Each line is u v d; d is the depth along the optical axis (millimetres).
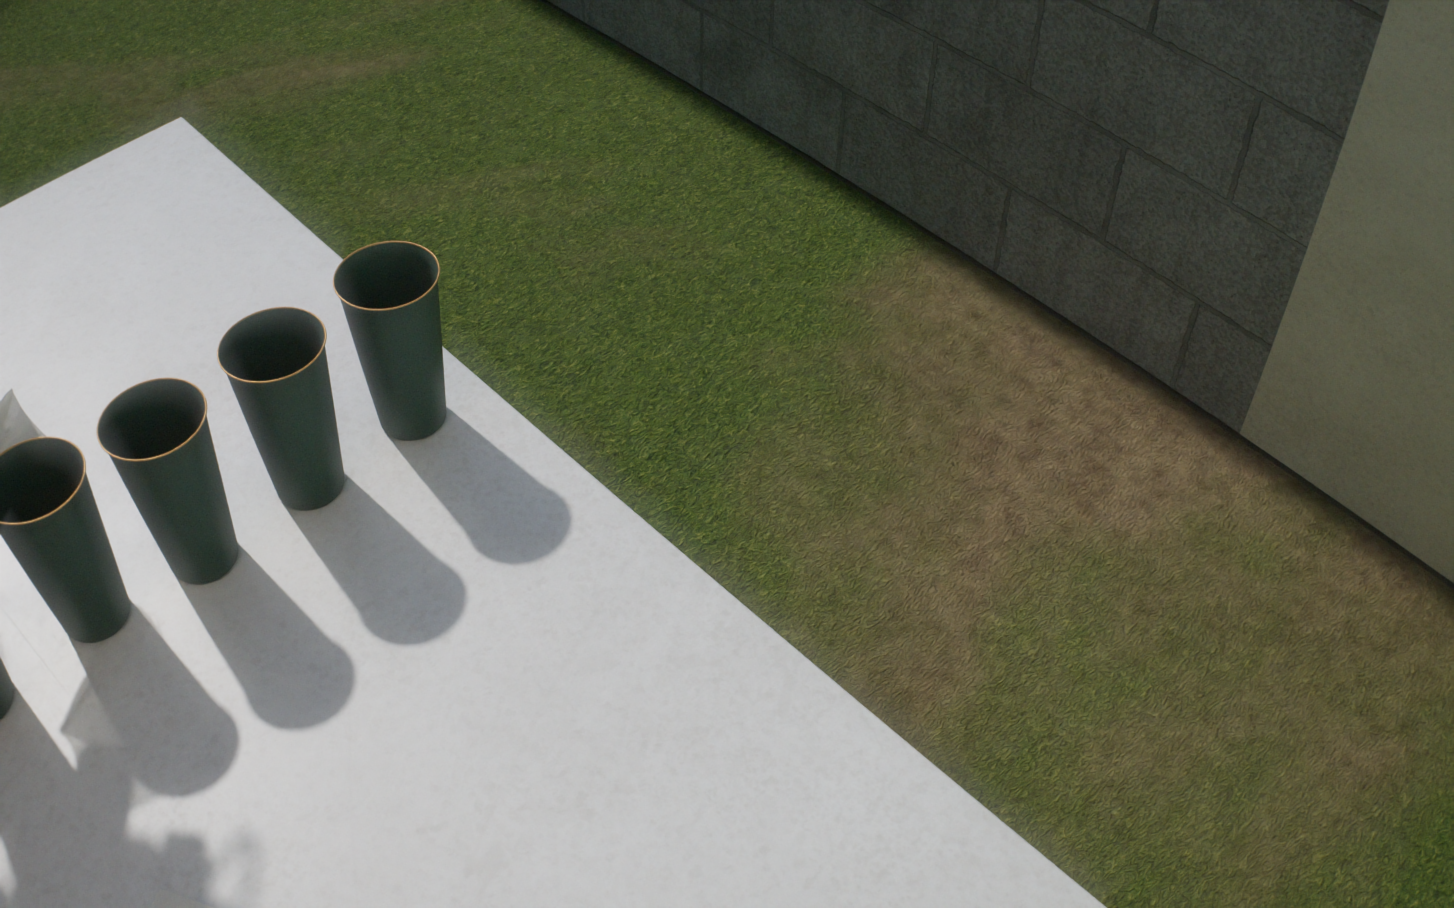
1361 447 2125
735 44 2791
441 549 974
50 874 790
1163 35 2020
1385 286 1944
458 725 879
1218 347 2256
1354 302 2002
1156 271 2277
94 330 1119
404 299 1012
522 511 1000
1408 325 1946
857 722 890
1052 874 819
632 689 902
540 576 961
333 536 979
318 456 956
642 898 804
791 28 2641
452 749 867
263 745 862
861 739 881
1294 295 2083
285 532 980
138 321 1127
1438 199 1803
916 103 2498
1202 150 2078
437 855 817
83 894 783
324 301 1147
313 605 938
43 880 787
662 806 845
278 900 791
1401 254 1895
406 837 824
